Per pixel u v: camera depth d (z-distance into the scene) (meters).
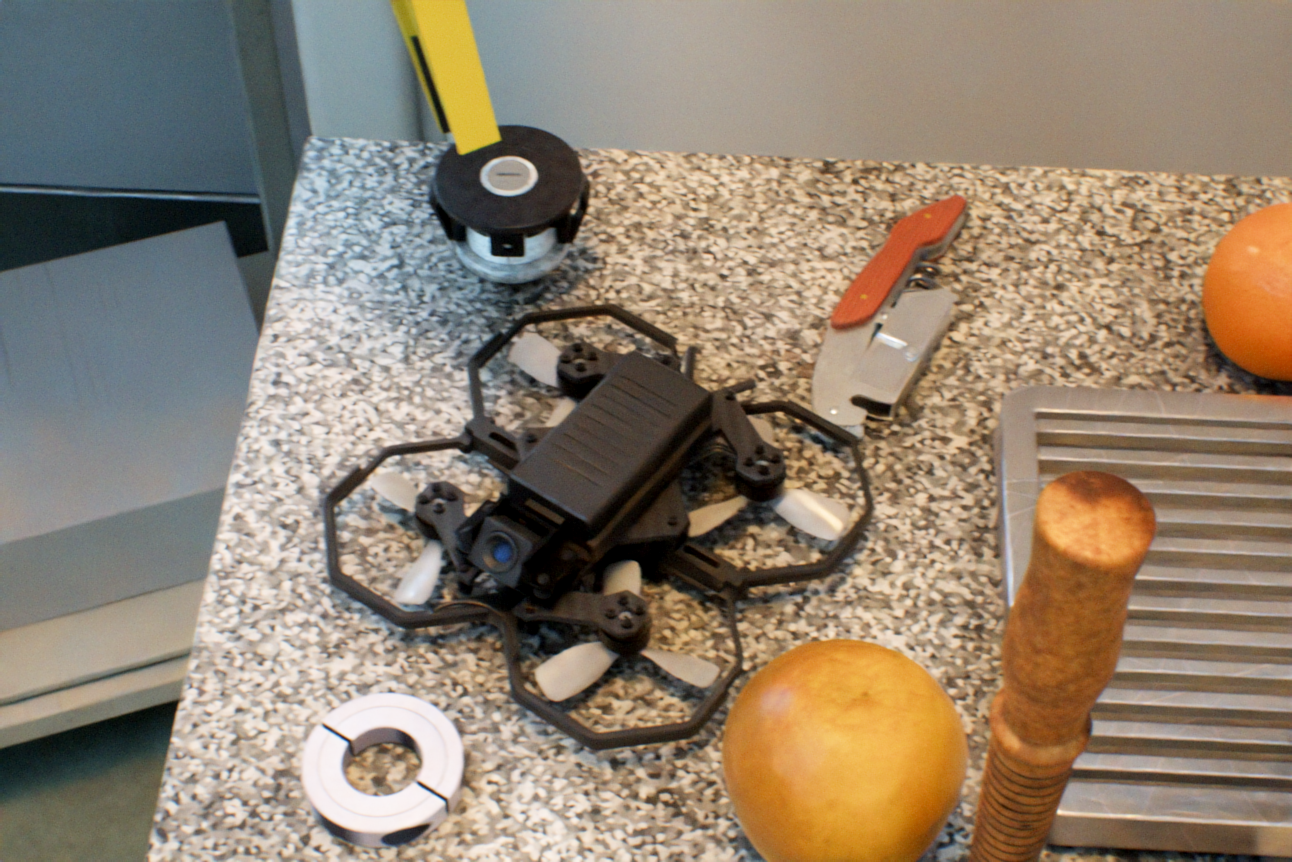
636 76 1.004
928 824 0.633
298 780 0.709
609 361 0.784
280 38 1.836
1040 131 1.017
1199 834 0.681
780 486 0.758
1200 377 0.819
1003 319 0.836
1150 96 0.998
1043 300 0.842
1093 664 0.516
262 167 1.804
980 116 1.012
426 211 0.870
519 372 0.818
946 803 0.638
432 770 0.700
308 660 0.737
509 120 1.029
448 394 0.811
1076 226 0.867
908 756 0.626
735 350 0.825
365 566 0.762
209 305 1.716
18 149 1.948
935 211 0.852
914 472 0.790
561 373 0.782
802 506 0.763
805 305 0.840
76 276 1.735
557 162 0.816
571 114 1.024
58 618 1.654
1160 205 0.875
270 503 0.779
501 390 0.812
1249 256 0.786
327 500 0.759
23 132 1.932
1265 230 0.787
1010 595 0.728
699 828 0.699
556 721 0.705
